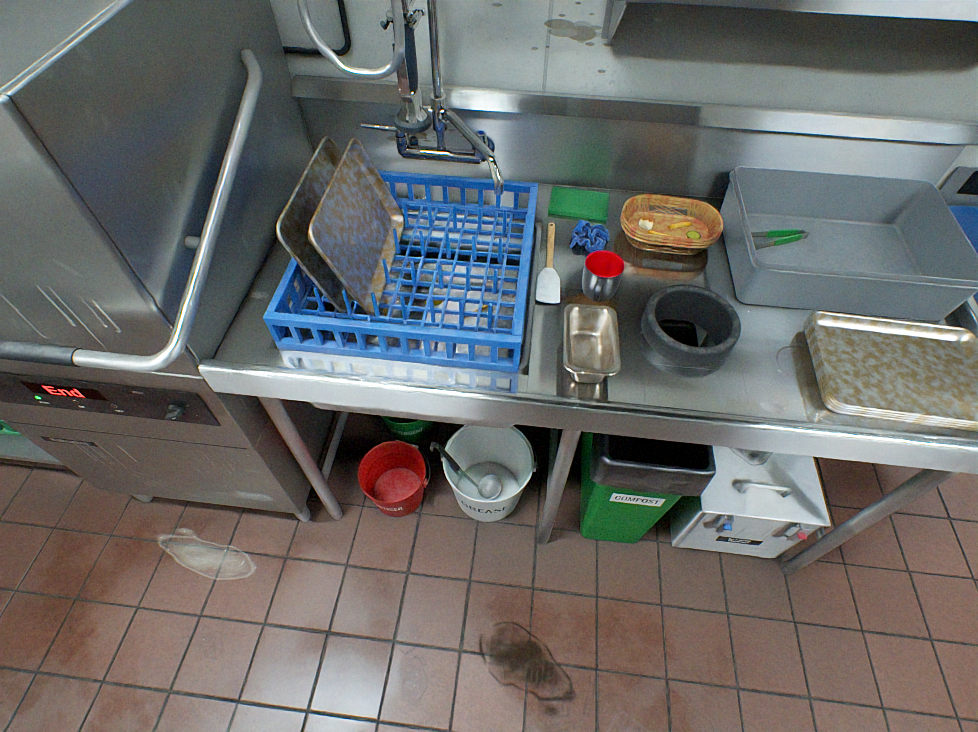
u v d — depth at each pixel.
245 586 1.695
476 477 1.915
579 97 1.266
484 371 1.089
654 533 1.807
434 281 1.212
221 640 1.604
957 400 1.031
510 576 1.720
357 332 1.039
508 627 1.632
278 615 1.646
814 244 1.321
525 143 1.374
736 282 1.217
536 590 1.699
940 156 1.275
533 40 1.202
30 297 0.922
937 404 1.025
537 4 1.145
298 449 1.412
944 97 1.195
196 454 1.380
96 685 1.533
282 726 1.479
